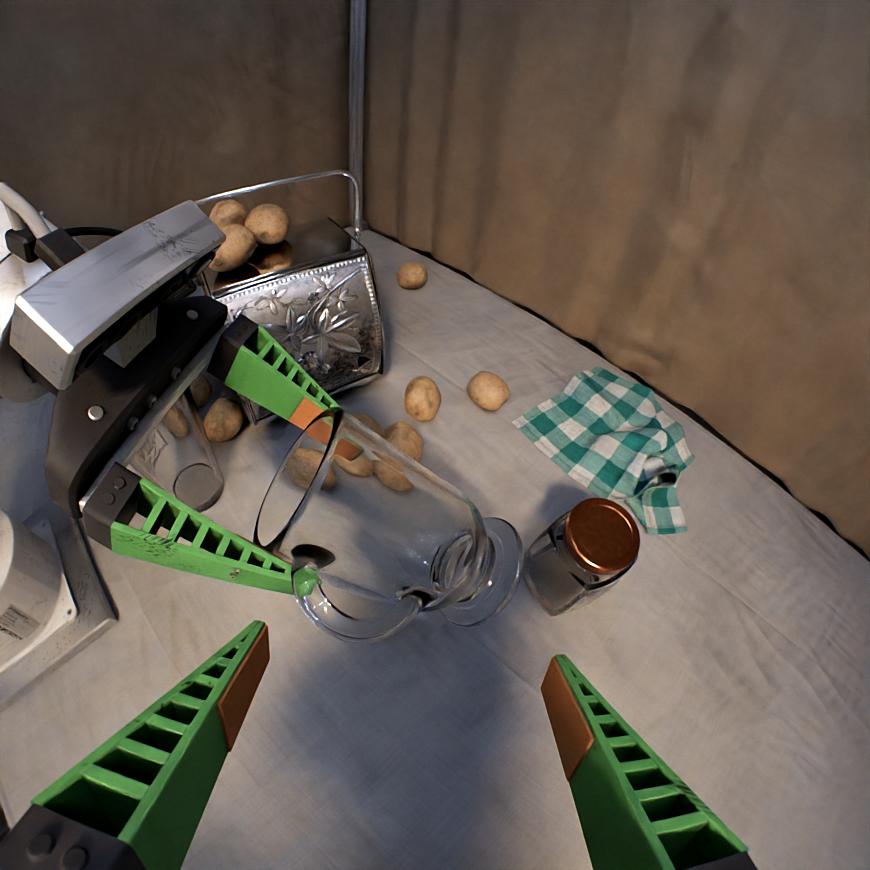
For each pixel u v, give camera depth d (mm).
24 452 368
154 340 144
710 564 378
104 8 254
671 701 286
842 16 168
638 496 421
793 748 245
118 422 120
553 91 399
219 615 304
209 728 75
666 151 364
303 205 688
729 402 477
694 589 359
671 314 477
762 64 238
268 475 401
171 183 478
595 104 378
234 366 191
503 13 364
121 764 57
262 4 374
